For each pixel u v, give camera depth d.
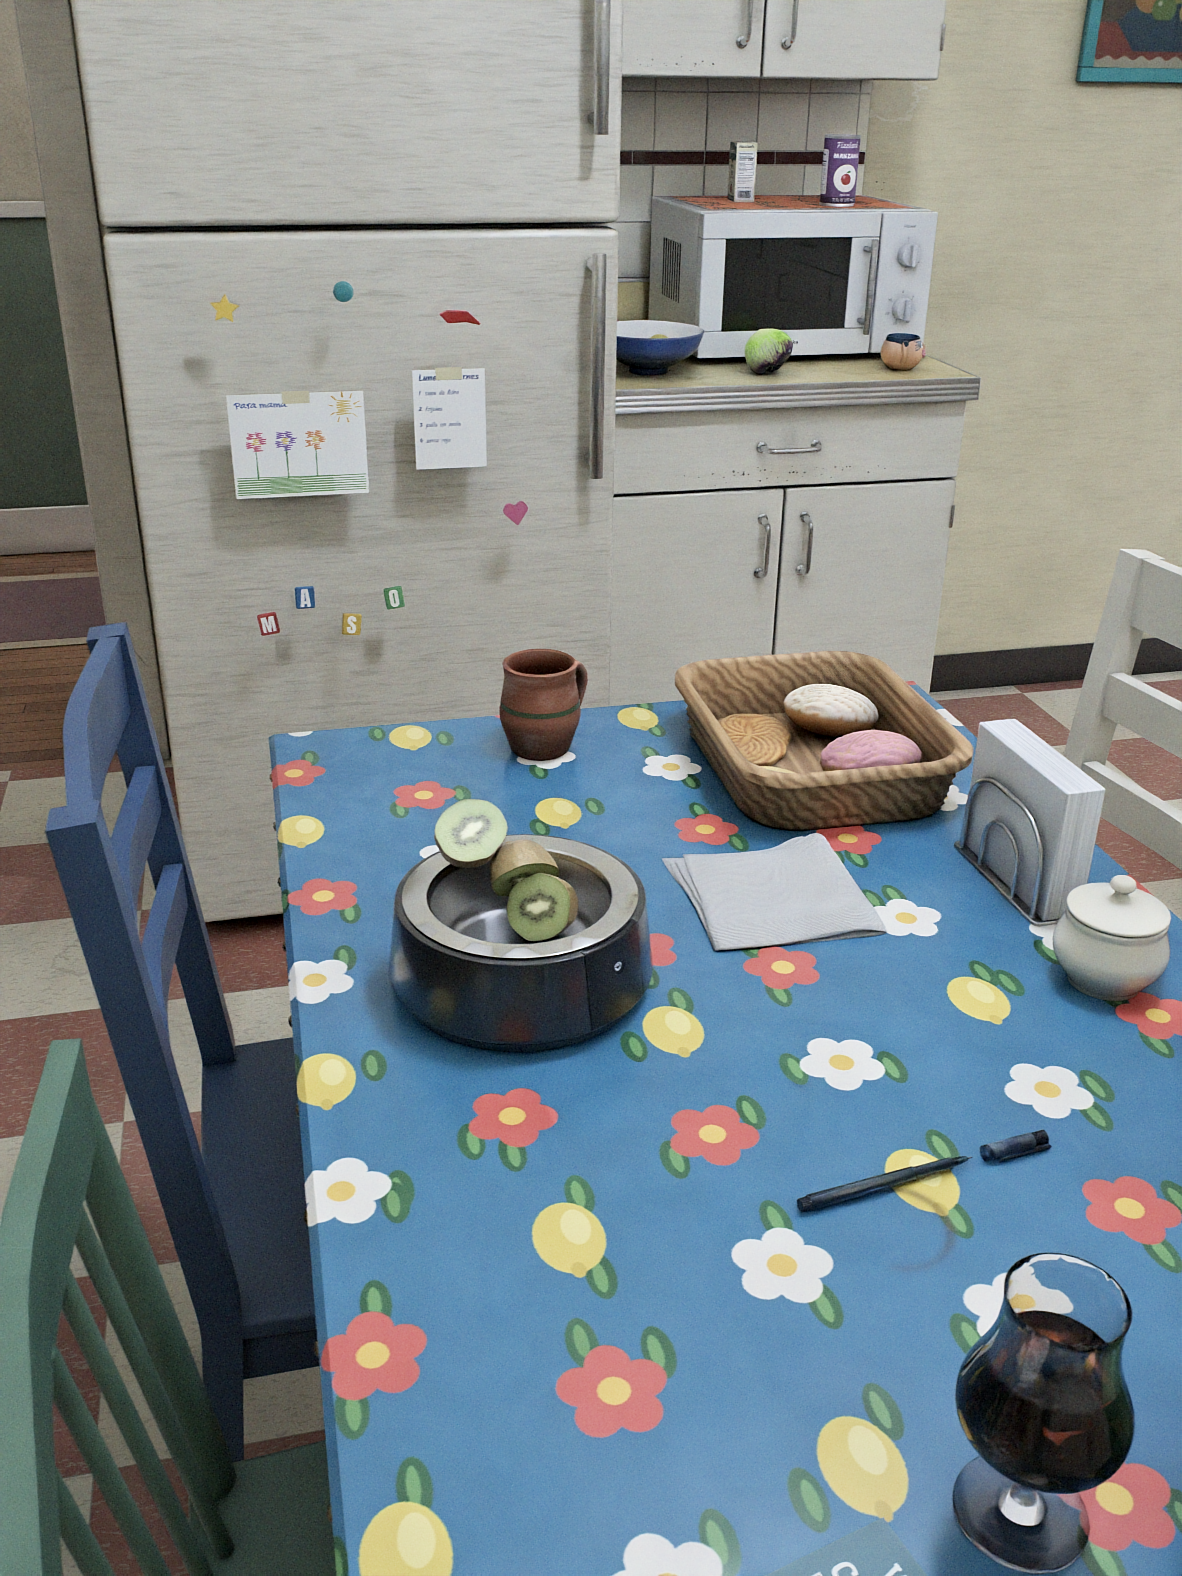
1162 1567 0.705
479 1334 0.828
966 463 3.390
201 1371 1.735
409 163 2.081
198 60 1.962
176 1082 1.121
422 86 2.040
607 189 2.160
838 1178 0.948
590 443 2.275
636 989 1.090
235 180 2.038
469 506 2.328
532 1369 0.807
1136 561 1.562
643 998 1.128
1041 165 3.115
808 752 1.523
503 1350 0.818
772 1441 0.767
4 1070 2.242
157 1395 0.956
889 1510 0.731
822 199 2.716
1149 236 3.245
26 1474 0.616
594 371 2.219
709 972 1.161
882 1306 0.851
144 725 1.354
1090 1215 0.921
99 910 1.021
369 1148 0.968
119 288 2.065
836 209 2.666
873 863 1.323
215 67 1.970
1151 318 3.335
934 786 1.382
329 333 2.159
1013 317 3.255
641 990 1.098
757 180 2.983
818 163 2.996
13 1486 0.611
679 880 1.286
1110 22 2.998
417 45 2.016
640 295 3.019
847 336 2.737
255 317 2.125
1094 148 3.126
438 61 2.031
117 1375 0.861
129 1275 0.964
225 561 2.275
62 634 3.912
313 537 2.291
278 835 1.364
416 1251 0.885
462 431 2.209
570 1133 0.985
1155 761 3.301
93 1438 0.786
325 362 2.176
